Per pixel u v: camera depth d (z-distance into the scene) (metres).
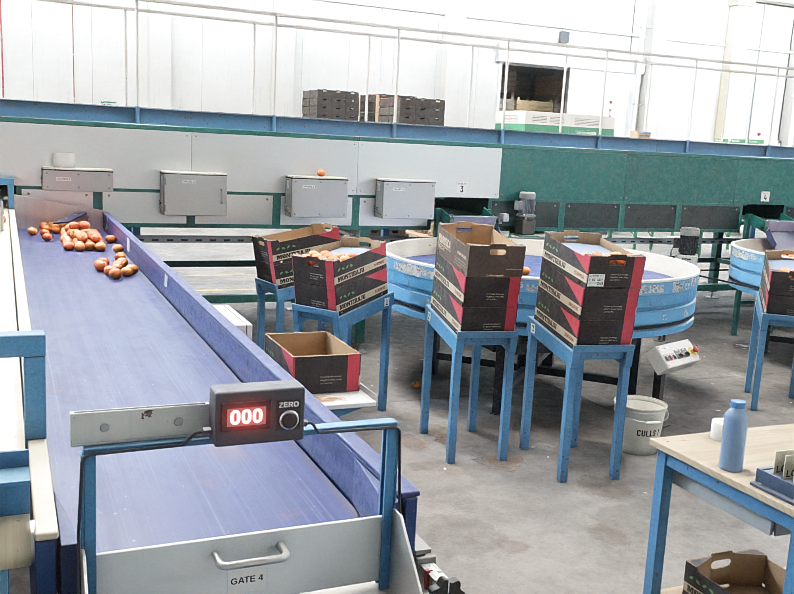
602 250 4.595
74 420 1.218
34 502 1.348
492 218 6.869
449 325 4.657
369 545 1.436
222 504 1.657
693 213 7.980
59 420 2.076
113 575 1.276
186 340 2.919
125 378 2.445
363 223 6.734
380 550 1.446
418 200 6.691
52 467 1.793
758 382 5.877
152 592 1.304
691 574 2.902
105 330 3.000
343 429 1.366
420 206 6.707
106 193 5.961
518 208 7.103
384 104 16.692
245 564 1.303
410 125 8.946
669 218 7.883
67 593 1.279
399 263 5.553
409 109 16.118
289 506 1.663
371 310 5.200
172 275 3.509
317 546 1.399
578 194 7.452
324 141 6.491
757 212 8.680
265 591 1.377
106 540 1.492
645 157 7.655
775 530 2.525
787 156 11.009
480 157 7.023
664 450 2.809
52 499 1.362
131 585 1.290
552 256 4.576
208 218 6.261
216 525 1.568
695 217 7.998
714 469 2.621
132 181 6.009
